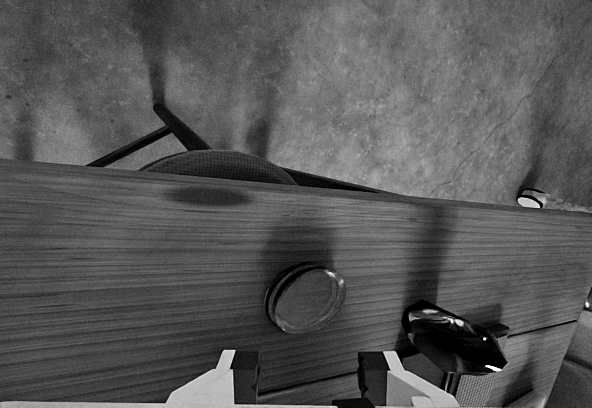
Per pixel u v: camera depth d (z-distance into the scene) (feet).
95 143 2.789
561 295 1.462
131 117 2.861
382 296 0.937
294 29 3.313
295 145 3.628
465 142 4.855
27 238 0.528
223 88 3.144
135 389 0.672
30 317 0.557
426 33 4.058
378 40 3.778
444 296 1.070
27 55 2.462
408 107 4.213
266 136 3.453
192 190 0.626
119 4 2.635
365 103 3.906
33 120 2.569
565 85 5.640
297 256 0.772
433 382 1.146
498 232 1.120
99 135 2.788
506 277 1.215
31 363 0.574
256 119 3.361
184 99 3.015
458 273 1.074
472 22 4.351
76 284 0.576
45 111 2.589
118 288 0.609
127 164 2.935
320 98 3.626
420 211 0.922
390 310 0.967
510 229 1.149
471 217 1.033
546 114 5.596
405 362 1.045
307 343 0.852
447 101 4.493
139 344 0.653
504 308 1.264
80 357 0.608
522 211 1.158
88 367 0.619
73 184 0.538
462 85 4.547
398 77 4.029
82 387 0.623
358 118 3.913
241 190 0.671
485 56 4.611
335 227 0.801
